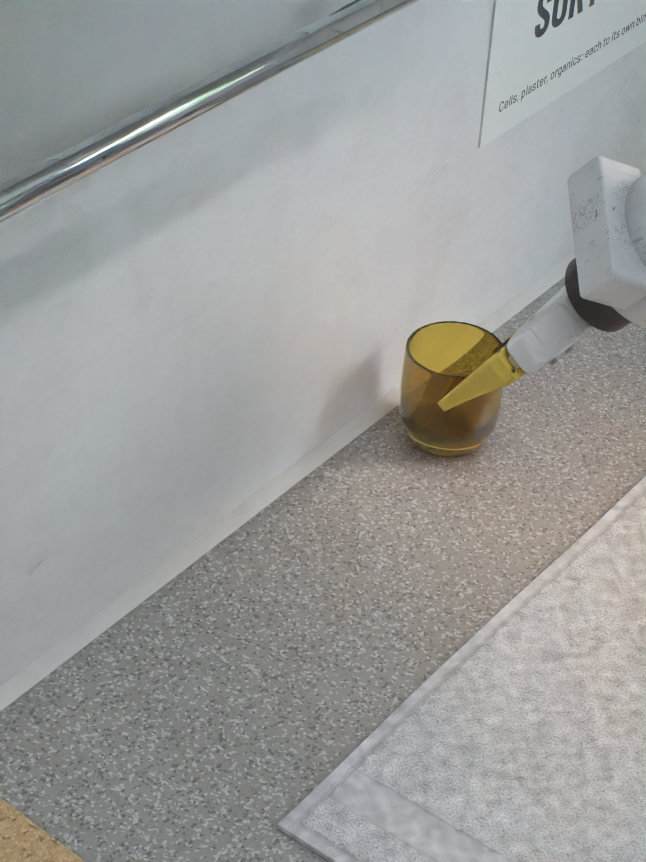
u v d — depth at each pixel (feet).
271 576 4.396
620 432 4.914
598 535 4.552
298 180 4.187
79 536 4.056
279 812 3.820
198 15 3.644
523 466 4.778
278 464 4.650
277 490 4.641
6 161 3.362
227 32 3.743
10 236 3.457
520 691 4.113
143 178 3.716
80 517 4.029
